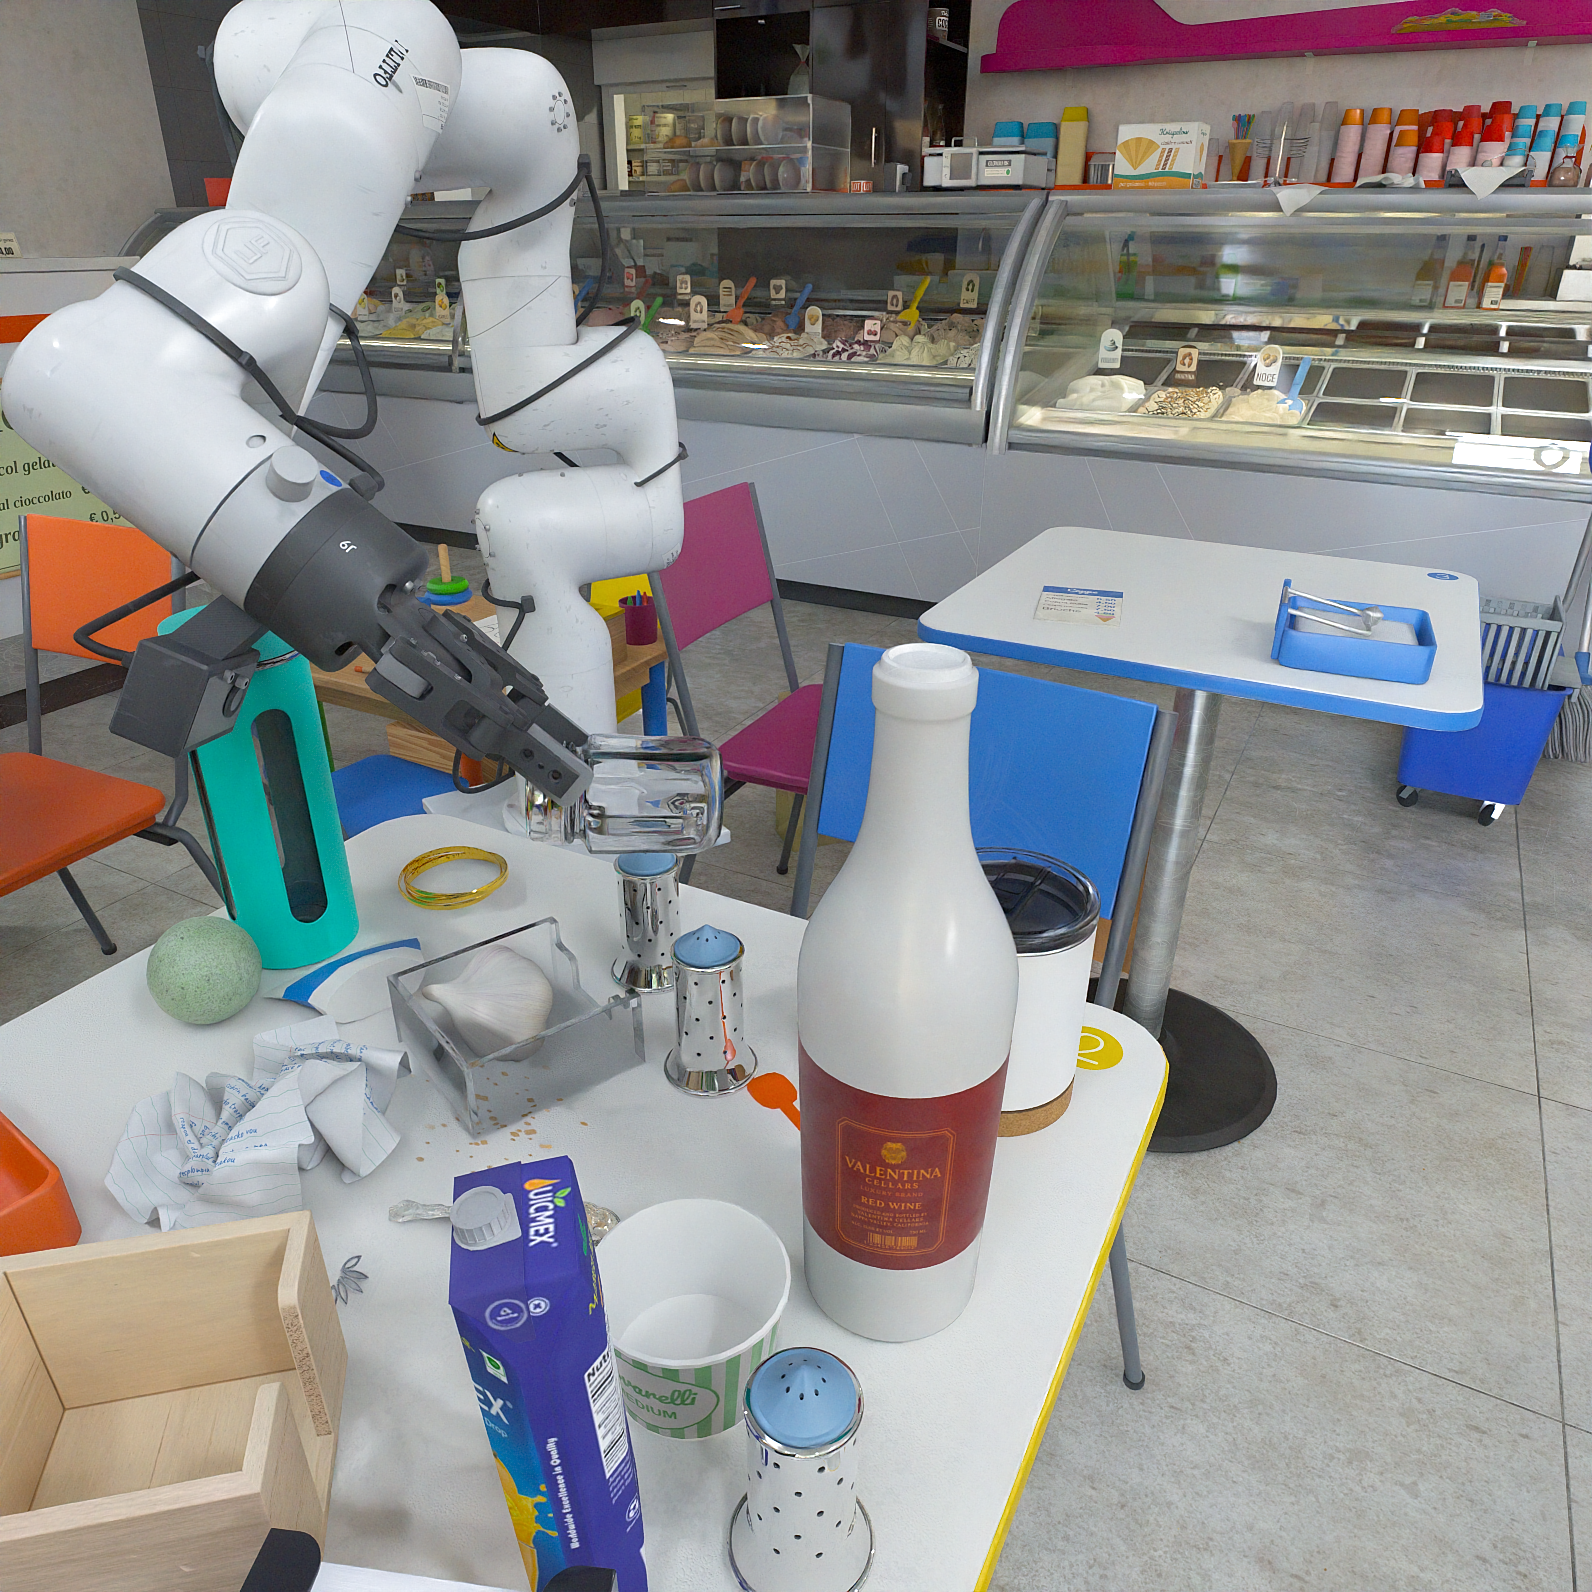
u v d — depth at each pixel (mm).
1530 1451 1191
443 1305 478
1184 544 1682
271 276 509
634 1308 464
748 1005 667
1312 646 1173
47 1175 493
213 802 647
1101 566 1565
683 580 1714
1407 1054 1782
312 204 616
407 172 630
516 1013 585
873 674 367
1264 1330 1328
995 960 392
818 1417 344
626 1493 350
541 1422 313
